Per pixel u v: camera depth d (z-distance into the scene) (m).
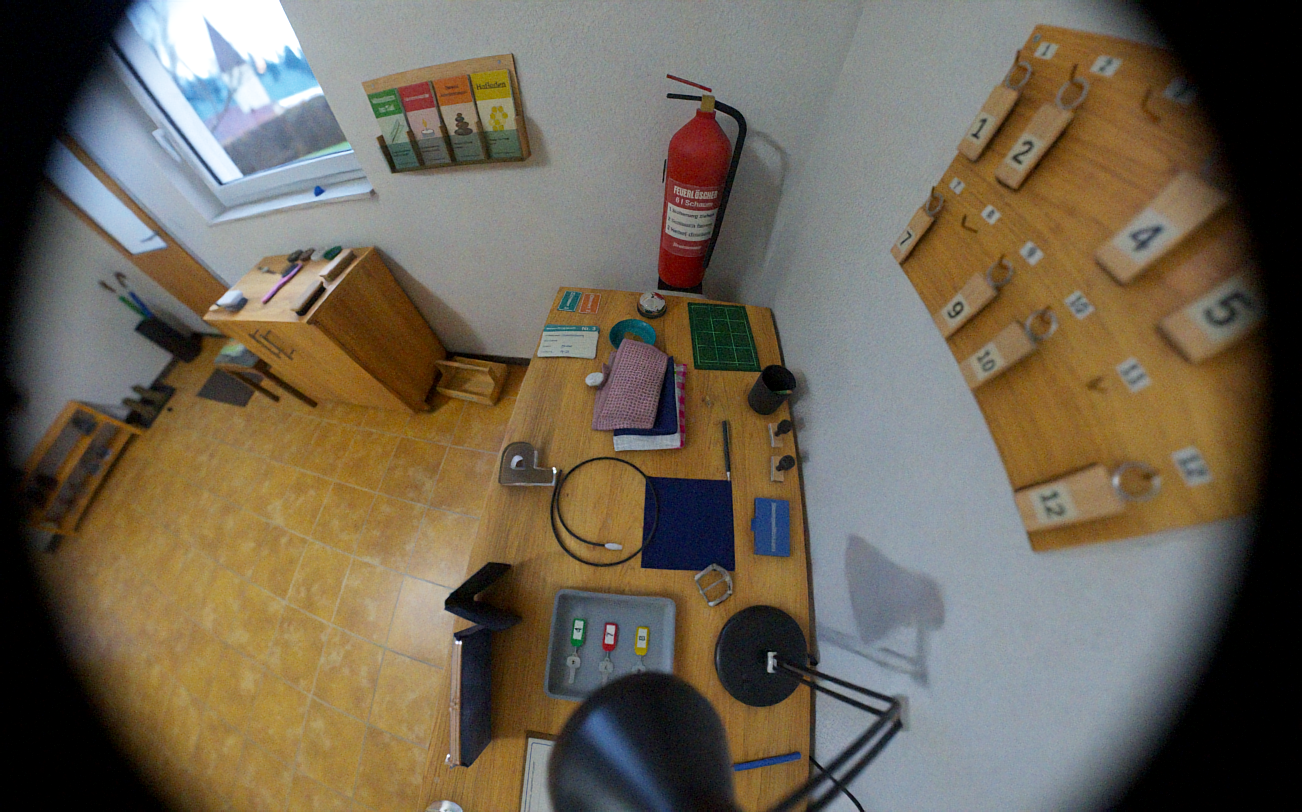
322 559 1.044
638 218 0.875
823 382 0.583
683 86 0.559
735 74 0.523
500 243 0.986
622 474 0.600
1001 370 0.203
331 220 0.885
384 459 1.326
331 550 1.071
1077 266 0.144
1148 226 0.087
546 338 0.773
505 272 1.100
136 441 1.191
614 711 0.150
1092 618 0.111
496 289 1.180
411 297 1.247
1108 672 0.089
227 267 1.069
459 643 0.353
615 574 0.501
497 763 0.325
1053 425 0.163
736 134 0.636
